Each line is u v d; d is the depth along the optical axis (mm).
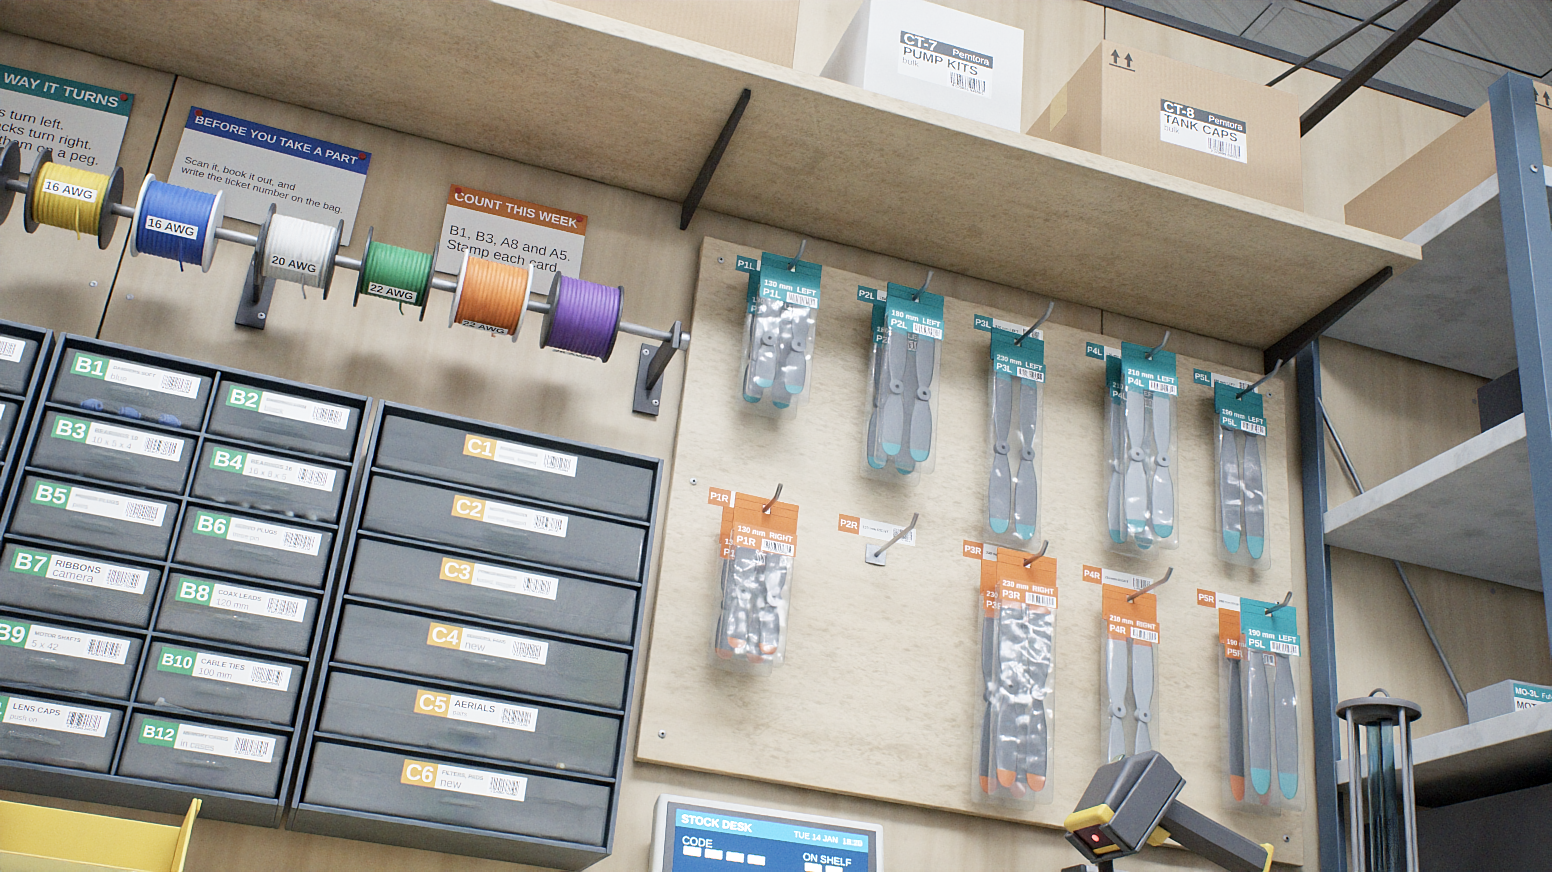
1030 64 2275
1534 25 3001
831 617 1836
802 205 1978
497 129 1888
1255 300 2085
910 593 1879
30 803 1526
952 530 1929
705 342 1917
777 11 1811
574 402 1858
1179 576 2007
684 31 1763
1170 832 1402
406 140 1916
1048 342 2077
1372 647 2087
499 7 1677
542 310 1757
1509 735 1681
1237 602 2020
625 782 1713
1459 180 2042
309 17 1725
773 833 1660
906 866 1777
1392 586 2134
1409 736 1681
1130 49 1970
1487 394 1906
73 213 1614
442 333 1838
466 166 1928
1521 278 1808
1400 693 2074
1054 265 2052
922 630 1866
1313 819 1964
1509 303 2111
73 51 1824
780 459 1891
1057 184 1881
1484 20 3001
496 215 1911
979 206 1941
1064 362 2074
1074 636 1928
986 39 1899
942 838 1803
